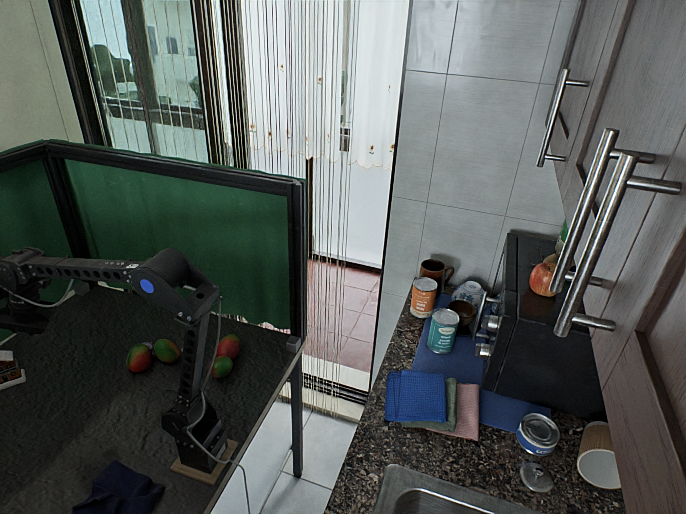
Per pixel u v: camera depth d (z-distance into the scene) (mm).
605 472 937
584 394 1014
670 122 345
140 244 1537
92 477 1034
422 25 1197
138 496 976
